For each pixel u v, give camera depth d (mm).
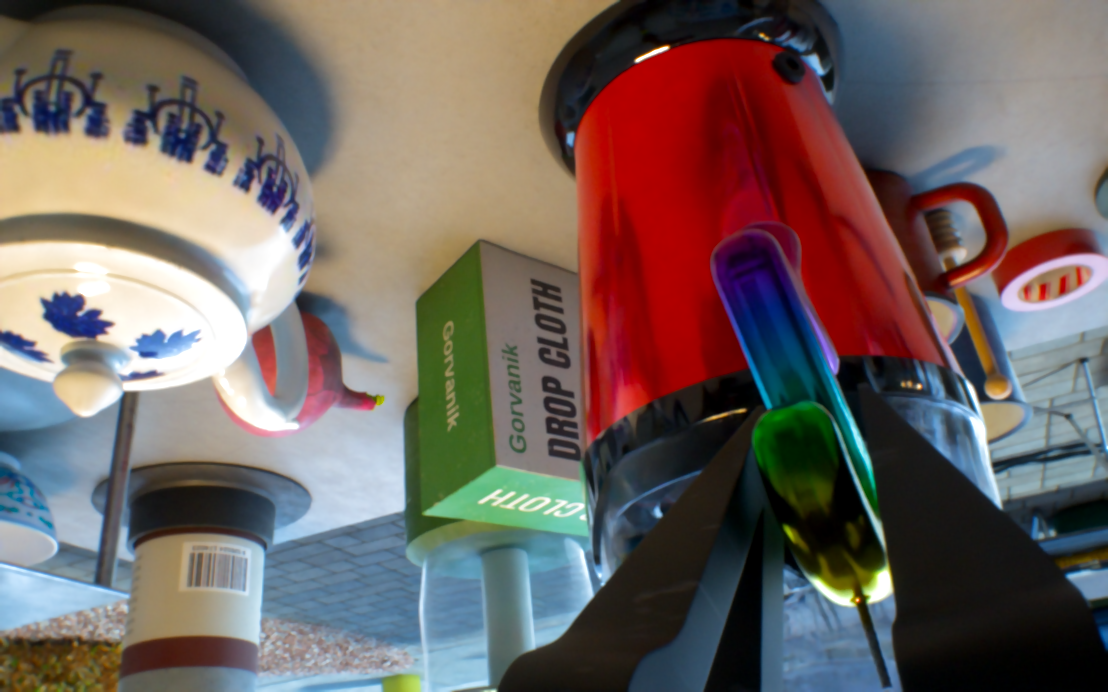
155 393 594
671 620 124
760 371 168
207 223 306
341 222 460
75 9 332
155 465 688
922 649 93
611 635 125
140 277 297
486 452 429
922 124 440
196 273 303
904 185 468
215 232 309
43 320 300
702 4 349
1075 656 86
